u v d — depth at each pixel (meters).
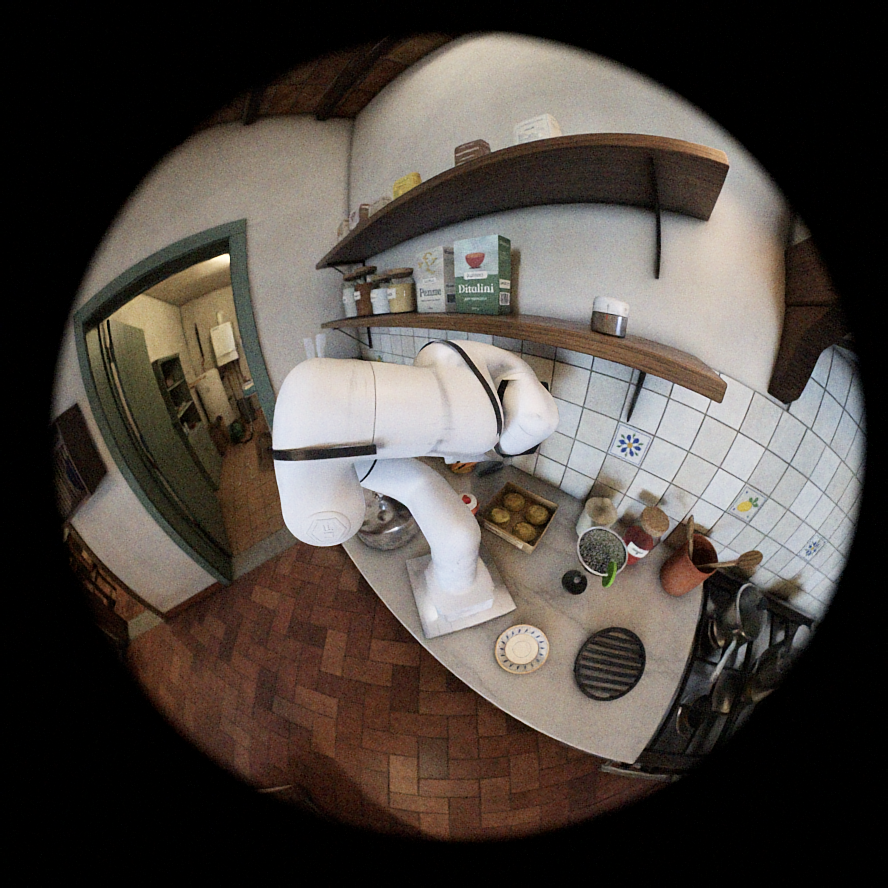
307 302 0.967
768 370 0.156
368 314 0.834
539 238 0.417
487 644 0.352
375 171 0.568
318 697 0.540
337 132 0.387
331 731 0.372
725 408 0.268
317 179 0.573
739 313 0.173
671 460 0.410
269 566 1.203
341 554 1.396
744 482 0.254
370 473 0.312
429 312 0.613
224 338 2.501
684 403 0.347
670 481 0.425
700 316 0.251
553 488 0.725
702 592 0.323
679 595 0.320
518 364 0.264
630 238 0.277
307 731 0.317
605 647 0.295
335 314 1.120
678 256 0.223
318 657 0.758
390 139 0.409
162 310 1.041
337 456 0.131
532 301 0.525
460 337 0.744
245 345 0.797
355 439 0.141
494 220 0.458
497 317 0.403
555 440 0.656
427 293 0.583
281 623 0.874
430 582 0.404
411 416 0.158
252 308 0.753
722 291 0.184
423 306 0.619
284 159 0.348
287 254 0.745
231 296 2.413
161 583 0.448
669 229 0.201
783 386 0.117
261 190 0.405
